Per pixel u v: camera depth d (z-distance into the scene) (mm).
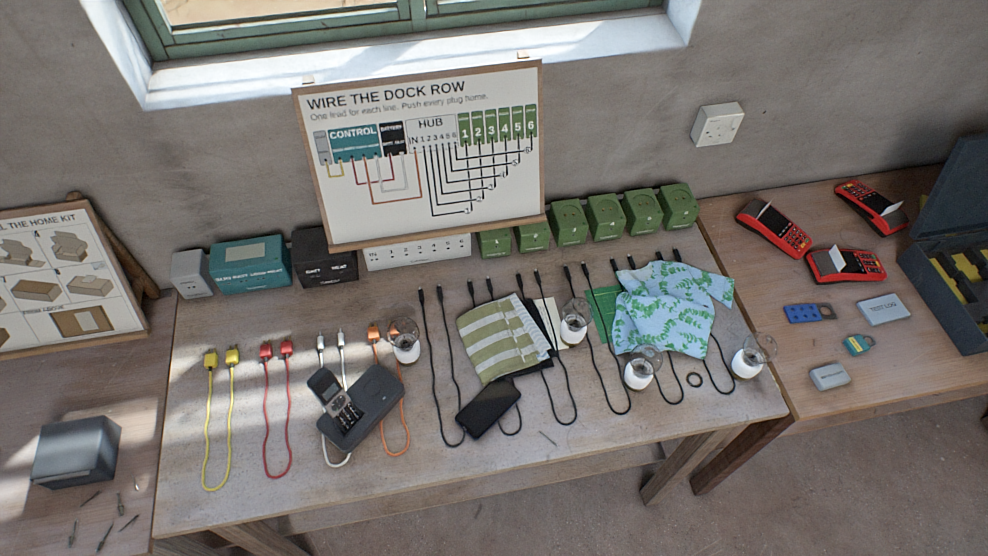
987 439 2037
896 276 1431
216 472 1100
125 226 1256
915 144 1562
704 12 1099
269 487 1086
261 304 1305
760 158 1486
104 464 1159
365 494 1080
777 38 1183
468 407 1163
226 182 1212
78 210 1136
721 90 1270
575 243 1394
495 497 1920
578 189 1447
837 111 1397
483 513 1892
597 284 1341
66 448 1148
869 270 1404
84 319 1262
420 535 1854
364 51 1141
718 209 1546
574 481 1950
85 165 1110
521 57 1067
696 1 1097
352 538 1848
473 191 1181
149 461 1209
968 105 1470
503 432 1143
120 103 1020
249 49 1134
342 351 1236
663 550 1834
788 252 1455
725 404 1182
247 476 1097
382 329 1273
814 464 1986
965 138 1230
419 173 1140
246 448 1126
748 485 1946
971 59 1339
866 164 1593
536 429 1151
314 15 1121
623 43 1160
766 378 1214
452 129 1106
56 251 1171
